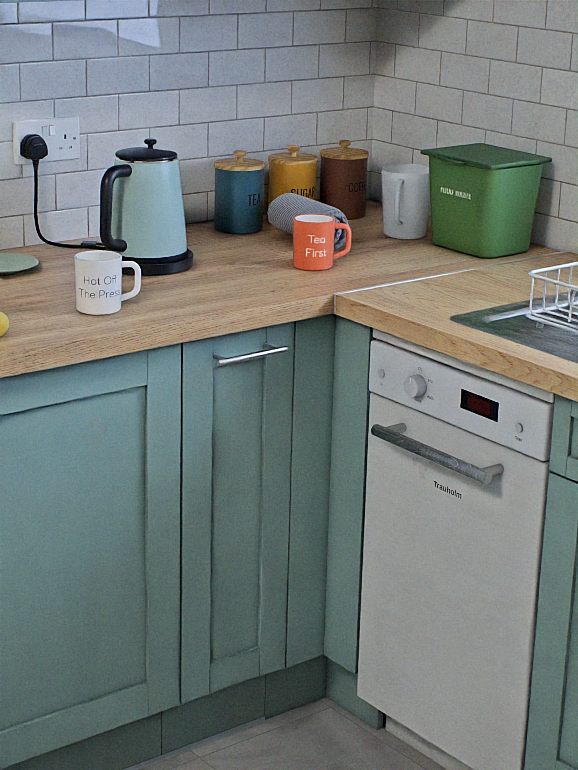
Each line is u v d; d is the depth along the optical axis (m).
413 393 2.755
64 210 3.202
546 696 2.663
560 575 2.586
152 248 2.962
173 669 2.916
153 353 2.697
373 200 3.712
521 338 2.628
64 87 3.128
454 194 3.178
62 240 3.218
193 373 2.763
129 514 2.767
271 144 3.487
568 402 2.504
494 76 3.322
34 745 2.760
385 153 3.637
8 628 2.669
